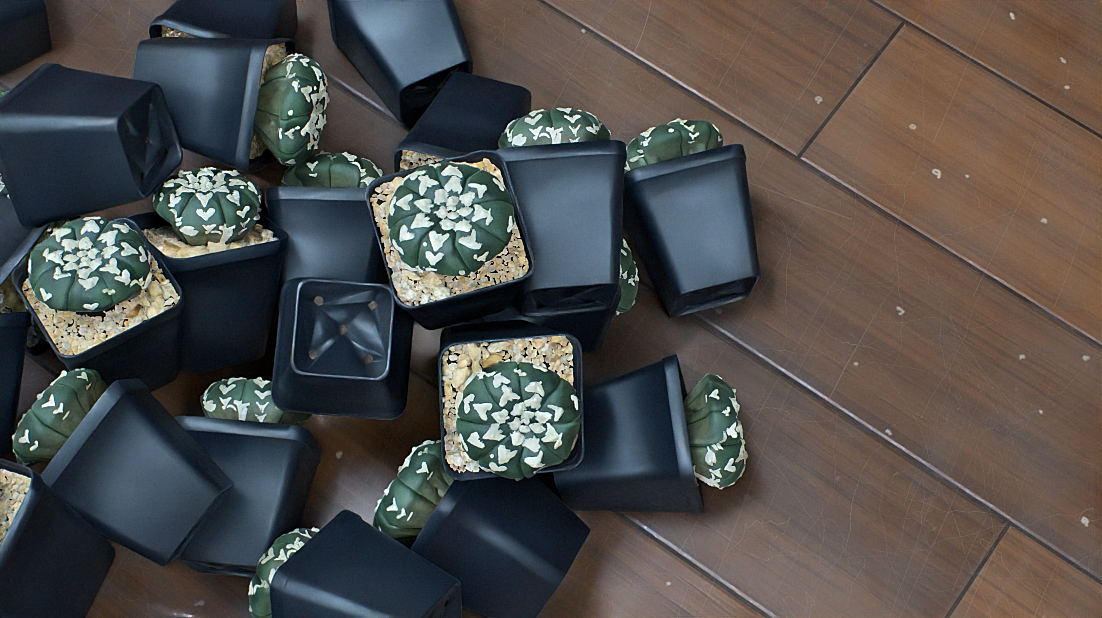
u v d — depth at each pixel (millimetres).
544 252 927
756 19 1134
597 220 931
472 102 1045
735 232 1011
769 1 1139
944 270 1061
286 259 1000
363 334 898
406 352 952
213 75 979
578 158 935
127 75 1117
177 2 1066
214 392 964
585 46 1125
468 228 868
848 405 1025
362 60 1084
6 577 820
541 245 927
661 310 1050
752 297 1054
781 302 1052
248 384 961
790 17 1134
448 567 931
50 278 913
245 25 1057
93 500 885
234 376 1033
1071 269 1061
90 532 862
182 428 937
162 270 955
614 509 993
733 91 1112
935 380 1032
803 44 1126
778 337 1043
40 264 918
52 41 1128
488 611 942
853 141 1097
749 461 1012
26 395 1028
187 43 984
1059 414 1023
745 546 991
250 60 971
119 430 884
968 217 1075
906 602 978
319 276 999
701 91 1112
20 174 957
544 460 886
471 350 893
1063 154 1093
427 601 888
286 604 891
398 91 1055
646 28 1131
